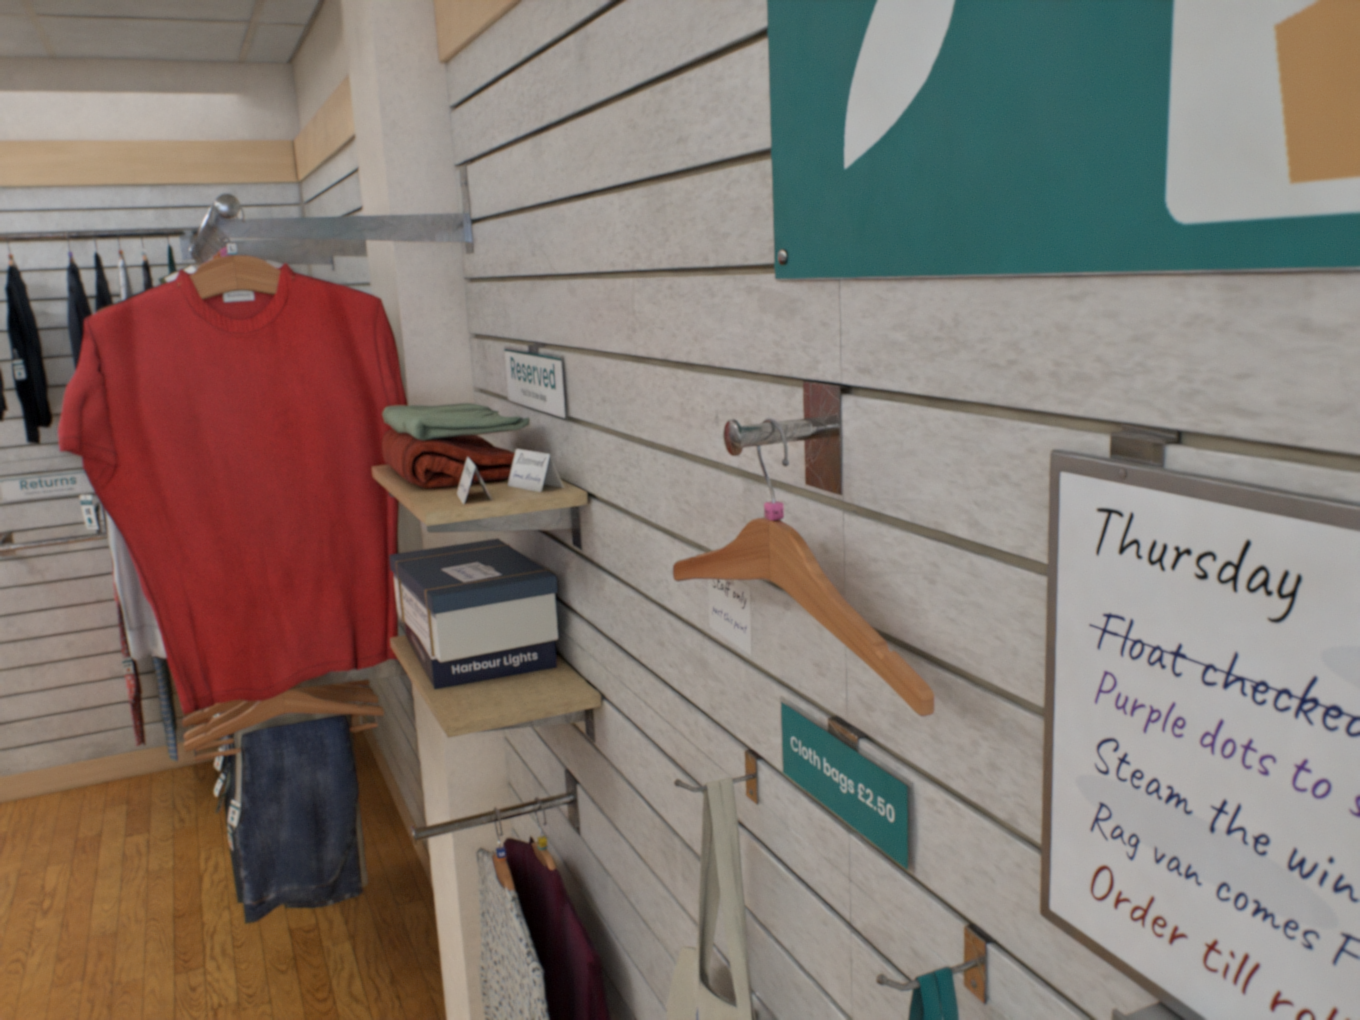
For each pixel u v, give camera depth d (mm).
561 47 1444
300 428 1867
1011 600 771
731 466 1174
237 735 2597
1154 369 632
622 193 1319
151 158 3963
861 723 976
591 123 1382
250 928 3248
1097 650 686
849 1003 1063
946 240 776
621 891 1687
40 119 3835
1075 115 654
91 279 3963
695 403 1207
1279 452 580
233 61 4054
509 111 1685
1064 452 693
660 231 1233
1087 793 710
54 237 3600
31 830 3913
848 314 911
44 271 3903
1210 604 604
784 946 1207
